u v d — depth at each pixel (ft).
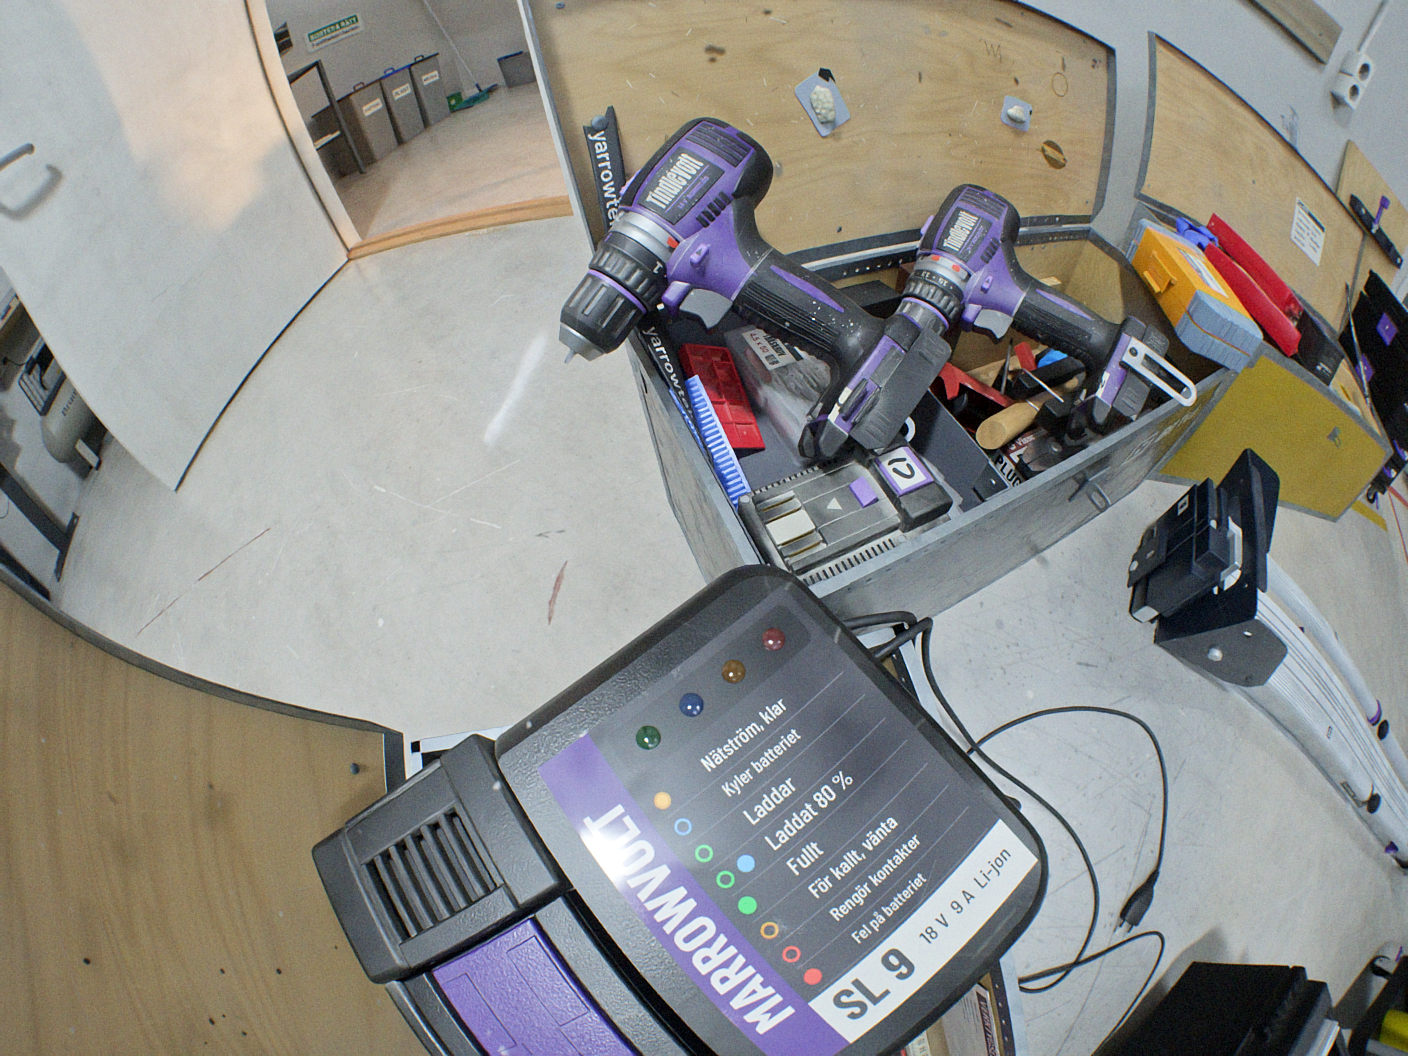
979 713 1.369
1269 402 1.075
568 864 0.348
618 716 0.413
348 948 0.383
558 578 1.742
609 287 0.815
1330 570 1.255
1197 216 1.264
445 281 3.005
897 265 1.264
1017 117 0.941
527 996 0.290
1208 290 0.874
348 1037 0.272
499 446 2.096
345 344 2.810
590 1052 0.259
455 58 8.286
